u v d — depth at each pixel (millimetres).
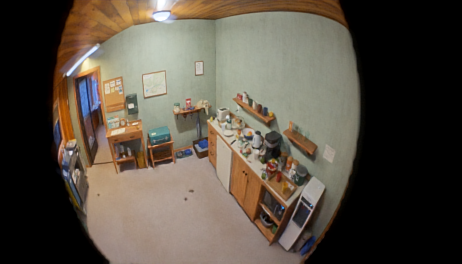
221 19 3482
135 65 3220
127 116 3386
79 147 2685
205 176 3369
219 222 2328
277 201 1670
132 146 3593
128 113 3266
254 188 2097
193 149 4265
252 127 2930
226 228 2205
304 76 1672
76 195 1437
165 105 3760
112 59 2921
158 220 2298
